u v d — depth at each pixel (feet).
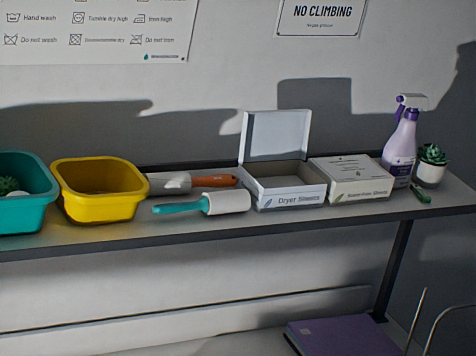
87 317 8.500
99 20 7.259
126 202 7.161
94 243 6.975
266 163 8.101
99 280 8.375
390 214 8.176
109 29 7.328
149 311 8.781
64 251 6.892
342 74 8.526
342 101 8.664
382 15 8.426
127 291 8.565
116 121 7.735
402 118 8.365
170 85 7.804
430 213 8.387
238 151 8.405
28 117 7.380
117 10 7.286
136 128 7.846
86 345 8.516
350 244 9.528
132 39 7.451
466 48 9.031
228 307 9.060
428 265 10.180
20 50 7.091
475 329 11.035
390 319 9.926
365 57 8.553
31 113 7.376
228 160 8.144
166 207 7.342
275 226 7.667
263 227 7.616
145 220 7.359
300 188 7.853
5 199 6.595
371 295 10.000
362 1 8.245
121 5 7.282
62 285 8.227
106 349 8.638
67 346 8.428
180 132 8.051
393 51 8.662
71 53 7.280
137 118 7.808
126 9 7.315
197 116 8.054
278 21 7.963
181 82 7.837
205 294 8.987
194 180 7.787
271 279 9.271
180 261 8.676
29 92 7.290
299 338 9.115
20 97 7.276
